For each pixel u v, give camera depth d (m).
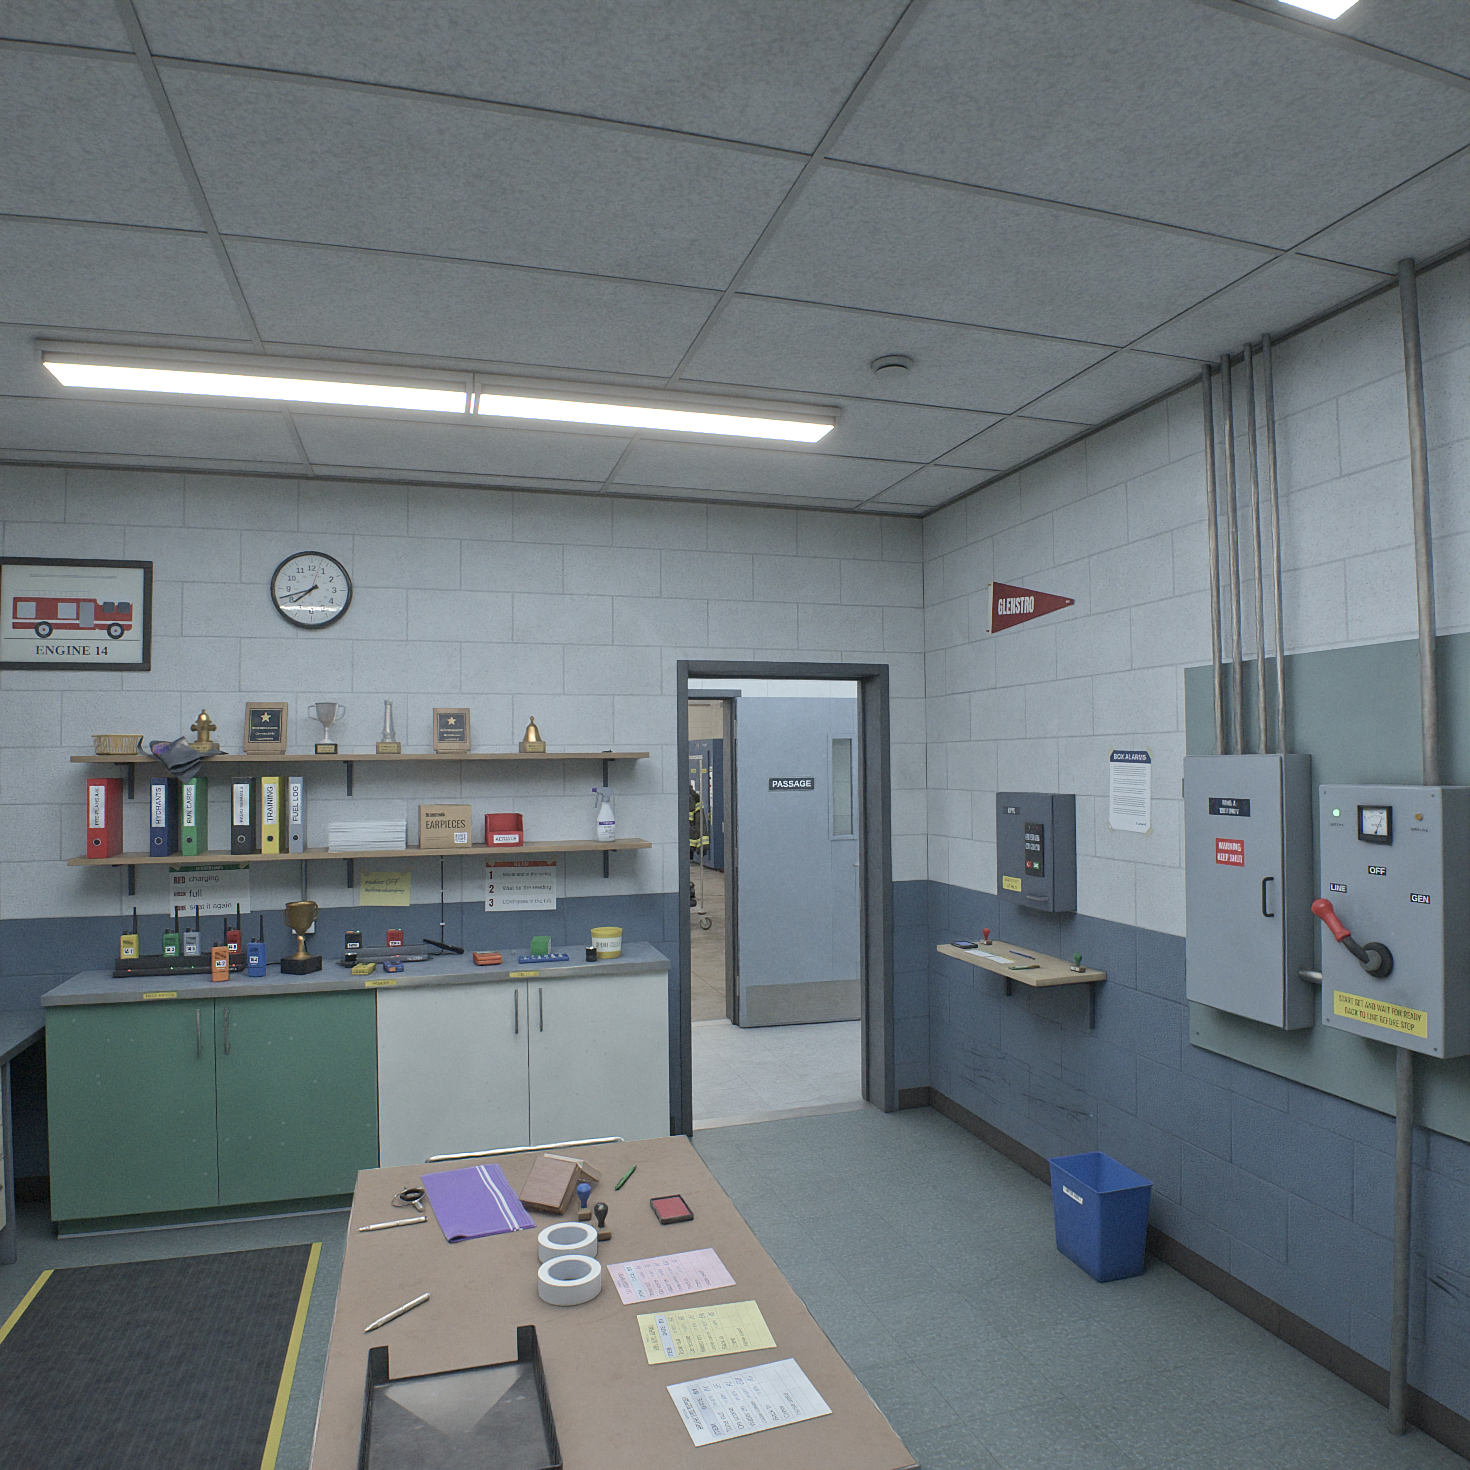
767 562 4.676
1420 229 2.188
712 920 10.673
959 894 4.578
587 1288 1.735
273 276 2.396
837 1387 1.479
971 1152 4.245
